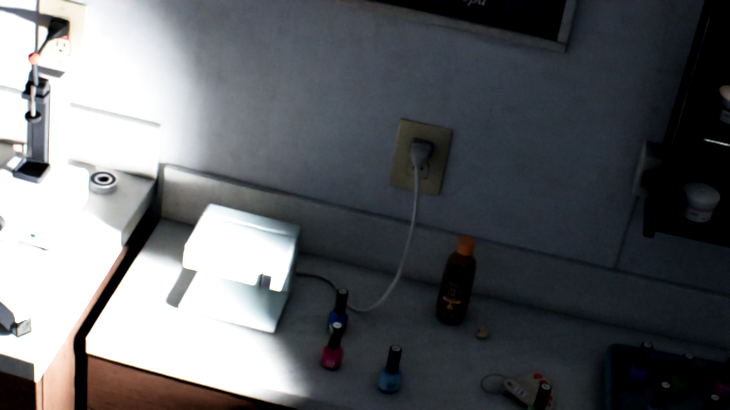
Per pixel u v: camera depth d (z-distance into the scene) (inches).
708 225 74.72
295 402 72.35
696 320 80.57
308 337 76.52
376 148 79.87
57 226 74.66
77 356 75.24
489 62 75.74
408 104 78.03
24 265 73.61
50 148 76.66
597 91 75.29
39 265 73.85
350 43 76.86
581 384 76.40
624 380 77.08
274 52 78.09
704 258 79.18
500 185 79.45
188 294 77.34
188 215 84.07
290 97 79.33
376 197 81.53
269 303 77.85
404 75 77.17
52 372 70.93
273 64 78.48
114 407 75.77
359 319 78.74
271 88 79.29
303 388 72.56
